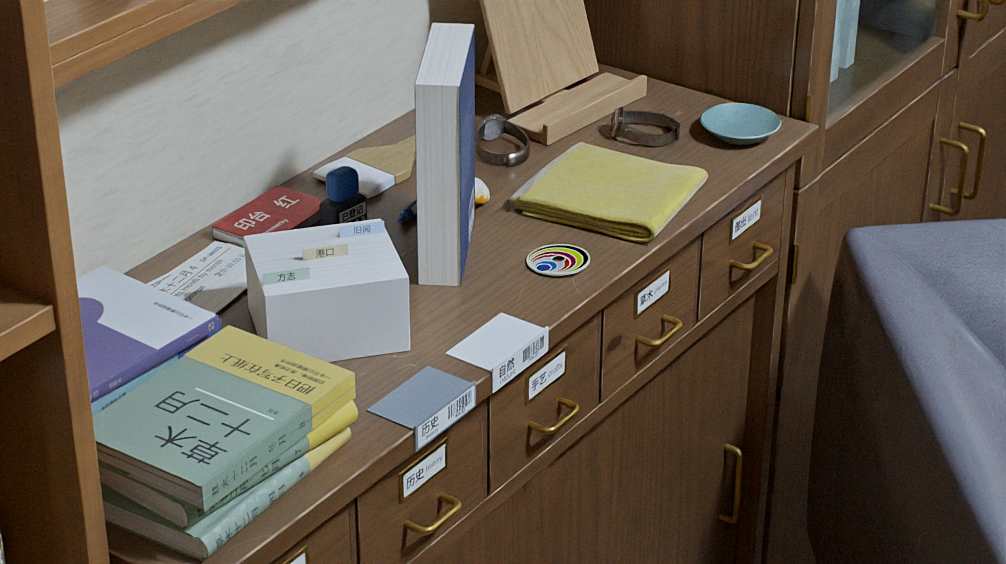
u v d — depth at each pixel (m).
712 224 2.023
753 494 2.414
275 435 1.536
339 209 1.895
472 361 1.753
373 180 2.029
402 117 2.181
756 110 2.165
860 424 2.153
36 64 1.300
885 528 2.061
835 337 2.267
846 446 2.214
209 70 1.905
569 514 2.059
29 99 1.309
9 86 1.315
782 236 2.232
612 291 1.884
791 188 2.213
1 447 1.502
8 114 1.328
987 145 2.727
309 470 1.599
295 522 1.559
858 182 2.381
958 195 2.572
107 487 1.553
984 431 1.911
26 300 1.392
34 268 1.383
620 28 2.280
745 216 2.131
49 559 1.528
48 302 1.390
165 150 1.888
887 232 2.247
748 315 2.285
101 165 1.822
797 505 2.536
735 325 2.264
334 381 1.595
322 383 1.593
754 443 2.379
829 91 2.435
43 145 1.327
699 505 2.333
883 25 2.612
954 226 2.253
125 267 1.890
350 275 1.734
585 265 1.891
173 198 1.918
